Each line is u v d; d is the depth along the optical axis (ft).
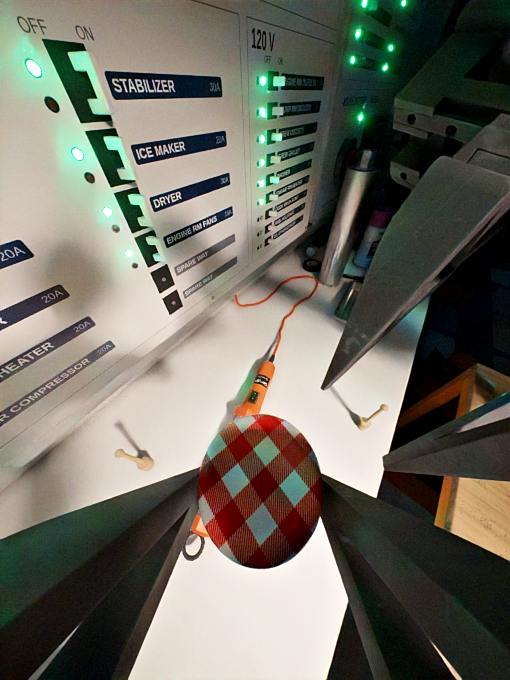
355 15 1.202
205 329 1.967
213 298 1.295
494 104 0.189
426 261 0.188
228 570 0.977
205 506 0.227
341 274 2.292
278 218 1.502
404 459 0.214
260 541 0.207
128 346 0.952
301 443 0.258
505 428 0.168
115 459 1.273
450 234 0.175
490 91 0.192
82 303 0.722
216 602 0.916
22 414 0.724
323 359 1.746
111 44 0.518
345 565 0.202
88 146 0.564
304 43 0.996
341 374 0.277
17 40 0.417
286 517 0.218
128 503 0.179
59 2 0.435
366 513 0.181
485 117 0.199
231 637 0.857
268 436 0.268
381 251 0.211
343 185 1.731
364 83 1.643
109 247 0.713
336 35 1.149
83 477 1.214
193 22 0.627
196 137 0.785
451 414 4.136
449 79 0.211
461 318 5.993
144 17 0.542
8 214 0.506
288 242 1.803
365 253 2.524
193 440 1.342
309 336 1.910
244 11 0.726
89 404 0.937
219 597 0.925
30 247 0.560
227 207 1.063
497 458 0.166
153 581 0.182
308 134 1.345
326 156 1.670
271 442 0.263
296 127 1.220
